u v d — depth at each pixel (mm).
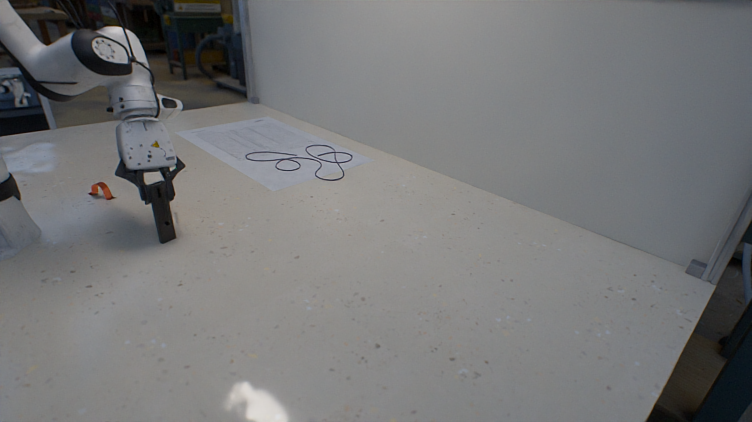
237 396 609
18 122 2706
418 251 970
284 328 733
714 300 2039
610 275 924
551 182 1133
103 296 781
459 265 929
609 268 948
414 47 1315
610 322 789
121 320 730
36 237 933
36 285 798
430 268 914
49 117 2805
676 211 947
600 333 762
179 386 619
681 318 809
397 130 1469
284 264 899
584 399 634
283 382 634
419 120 1387
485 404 618
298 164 1395
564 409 617
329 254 941
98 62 798
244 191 1198
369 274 883
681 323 796
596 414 612
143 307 761
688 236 945
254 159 1414
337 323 751
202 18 5584
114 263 871
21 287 791
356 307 791
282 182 1264
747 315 1326
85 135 1532
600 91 983
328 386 632
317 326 742
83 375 627
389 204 1173
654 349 733
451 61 1237
